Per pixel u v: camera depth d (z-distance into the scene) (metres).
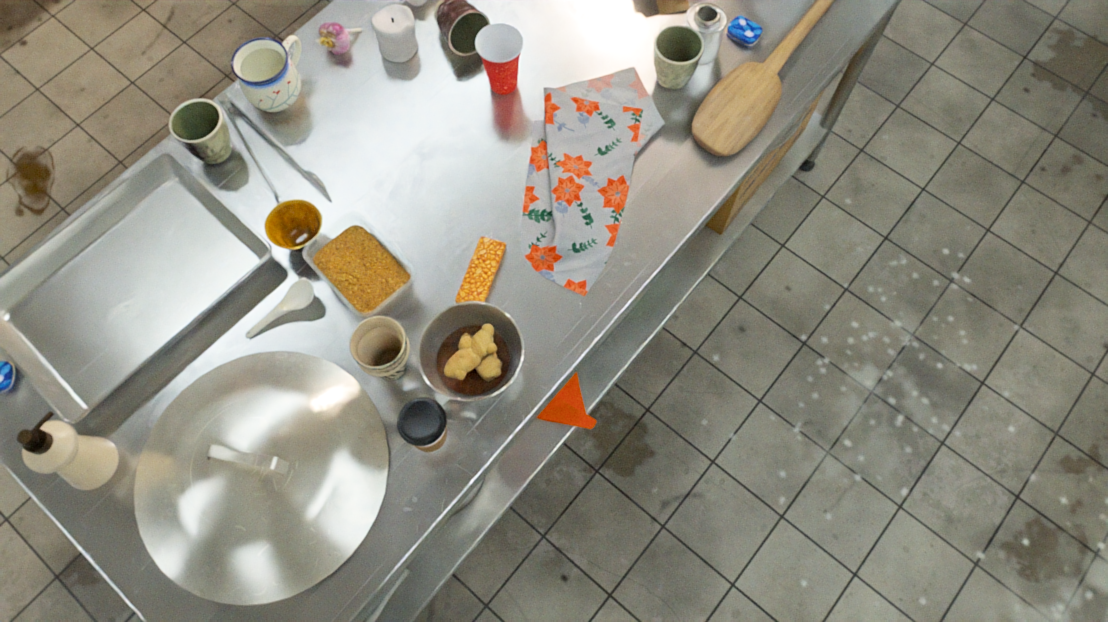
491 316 1.226
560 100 1.405
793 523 1.929
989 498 1.948
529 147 1.389
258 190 1.361
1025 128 2.367
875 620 1.842
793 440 2.009
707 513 1.941
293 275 1.297
